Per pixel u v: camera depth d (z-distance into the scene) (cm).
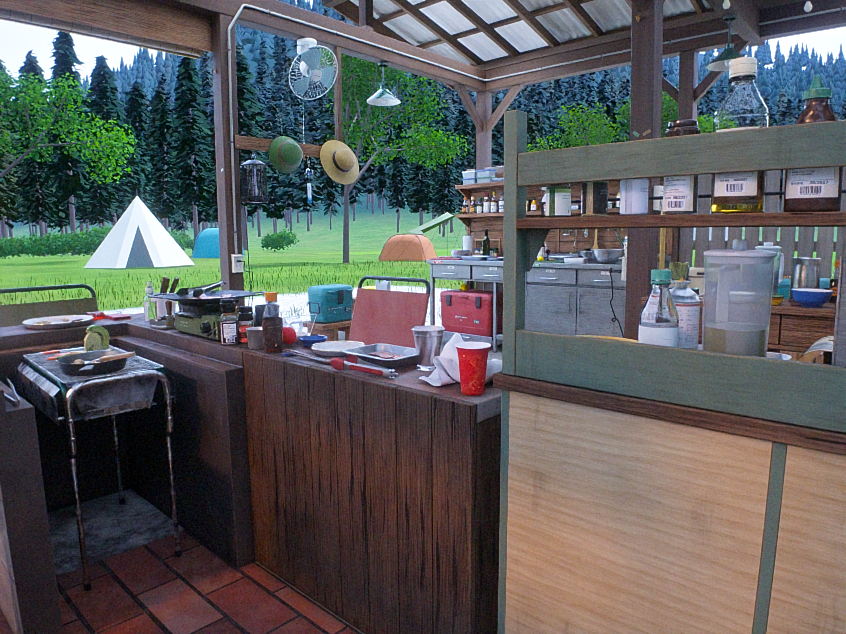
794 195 80.9
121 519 218.0
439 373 135.8
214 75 392.0
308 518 166.0
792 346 235.2
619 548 100.9
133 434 236.6
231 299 189.6
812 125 75.0
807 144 75.7
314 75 435.3
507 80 583.2
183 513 210.7
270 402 173.1
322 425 156.6
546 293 497.7
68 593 169.7
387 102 517.6
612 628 103.2
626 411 96.7
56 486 223.9
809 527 80.2
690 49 463.0
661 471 94.5
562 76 547.6
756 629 86.2
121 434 242.0
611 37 505.8
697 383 88.9
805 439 78.8
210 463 191.1
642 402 94.6
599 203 102.0
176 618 159.7
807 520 80.3
